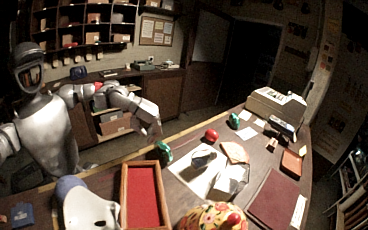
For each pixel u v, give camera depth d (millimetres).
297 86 1603
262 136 632
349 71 651
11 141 119
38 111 218
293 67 1569
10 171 536
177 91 1972
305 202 277
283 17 1366
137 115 334
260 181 383
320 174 1161
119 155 1444
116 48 1372
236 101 3572
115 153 1455
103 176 324
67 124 332
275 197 308
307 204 267
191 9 1749
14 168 613
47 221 132
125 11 1180
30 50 136
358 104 615
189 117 2451
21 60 121
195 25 1716
